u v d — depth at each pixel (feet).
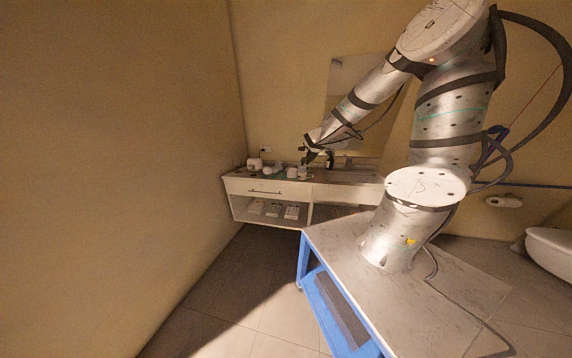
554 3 1.876
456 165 0.905
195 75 2.073
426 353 0.717
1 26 0.796
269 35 2.686
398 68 0.845
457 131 0.821
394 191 0.951
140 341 1.729
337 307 1.625
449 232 3.959
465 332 0.797
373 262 1.230
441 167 0.810
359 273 1.145
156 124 1.634
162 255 1.884
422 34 0.710
